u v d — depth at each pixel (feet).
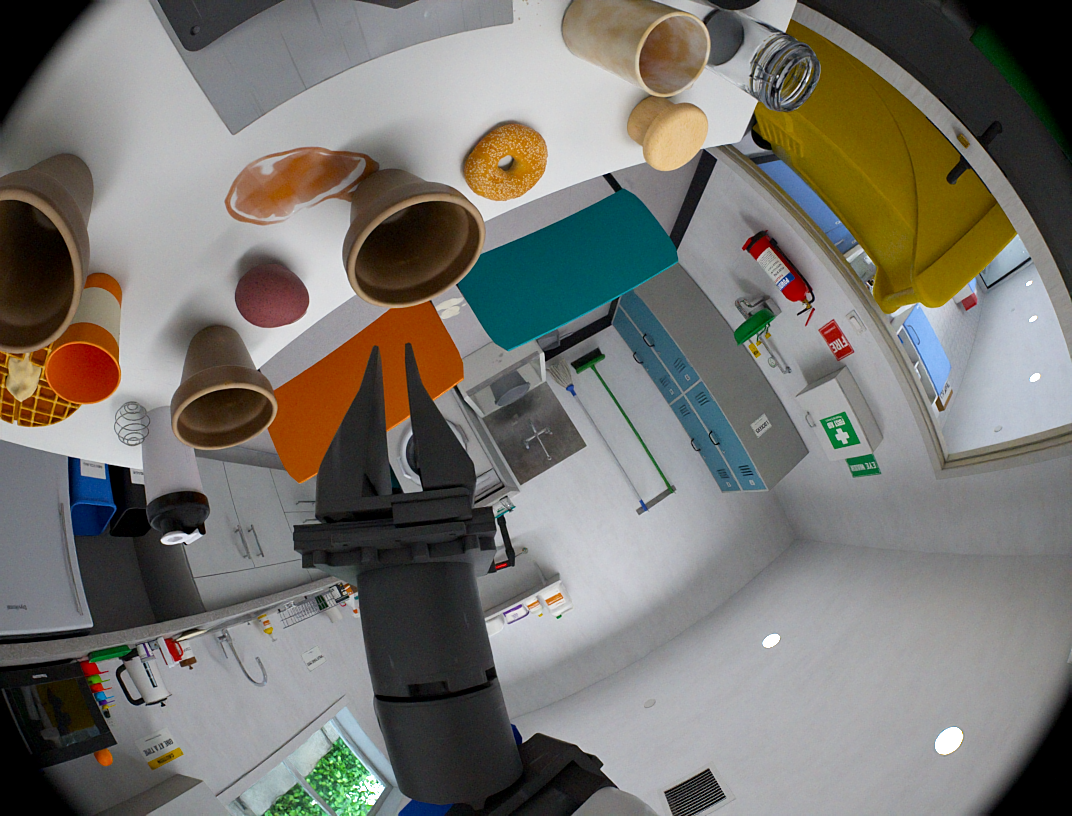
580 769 0.324
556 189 1.179
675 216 6.180
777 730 2.793
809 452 6.062
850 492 5.114
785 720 2.870
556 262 1.945
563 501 8.437
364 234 0.613
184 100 0.231
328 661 5.652
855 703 2.161
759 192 3.977
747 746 2.875
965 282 1.367
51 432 0.388
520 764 0.318
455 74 0.575
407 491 6.888
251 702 3.192
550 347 9.243
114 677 1.166
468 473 0.421
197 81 0.206
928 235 1.583
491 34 0.492
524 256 1.932
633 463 8.526
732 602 7.238
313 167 0.617
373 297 0.811
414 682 0.323
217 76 0.230
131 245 0.383
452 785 0.247
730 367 6.574
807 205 4.416
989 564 1.561
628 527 8.189
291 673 4.496
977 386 4.242
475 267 1.884
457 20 0.399
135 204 0.319
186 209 0.451
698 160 4.631
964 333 5.524
